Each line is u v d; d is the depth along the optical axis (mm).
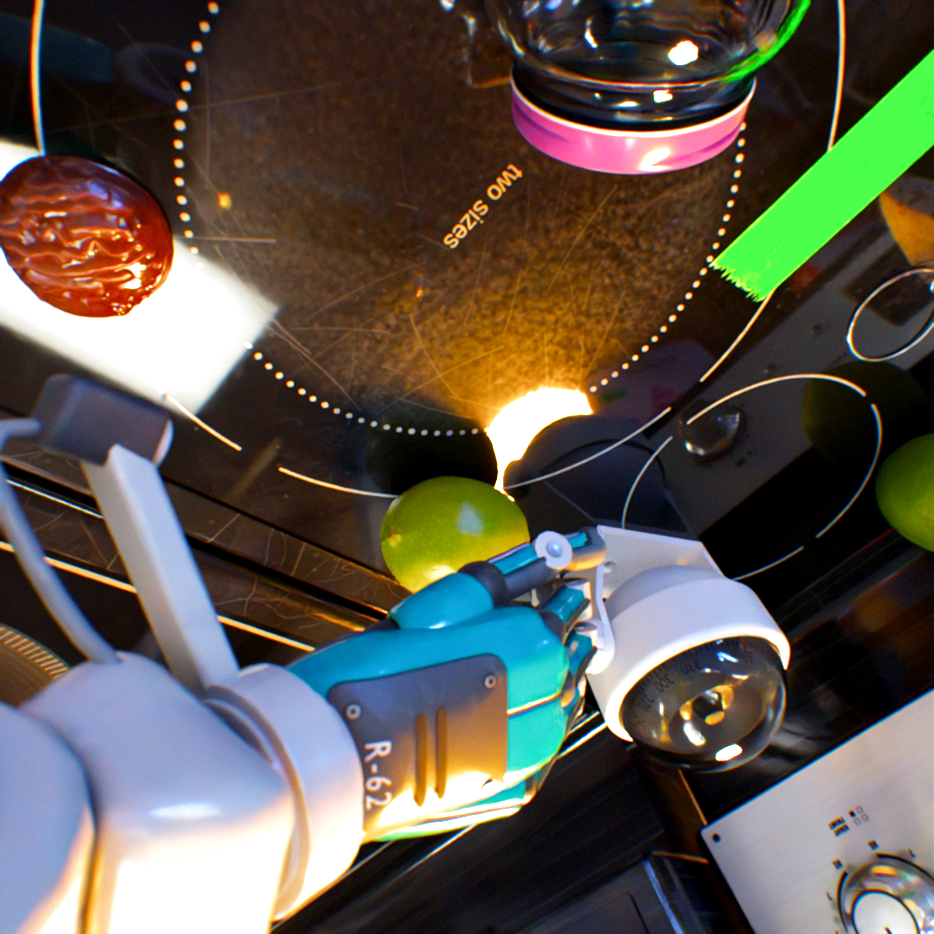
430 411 315
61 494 302
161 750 100
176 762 98
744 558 445
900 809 401
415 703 139
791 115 267
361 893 621
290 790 116
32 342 254
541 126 201
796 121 269
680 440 365
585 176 264
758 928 428
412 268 271
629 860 450
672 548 411
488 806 161
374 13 215
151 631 361
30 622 338
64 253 218
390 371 297
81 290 227
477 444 334
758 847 442
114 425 120
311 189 243
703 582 343
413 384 304
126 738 100
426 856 593
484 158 251
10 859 75
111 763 95
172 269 249
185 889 94
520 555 184
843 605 490
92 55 205
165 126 221
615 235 282
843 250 313
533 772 165
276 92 222
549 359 313
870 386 373
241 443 302
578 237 279
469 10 220
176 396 281
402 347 291
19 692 366
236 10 206
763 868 436
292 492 326
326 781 119
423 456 331
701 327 321
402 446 324
